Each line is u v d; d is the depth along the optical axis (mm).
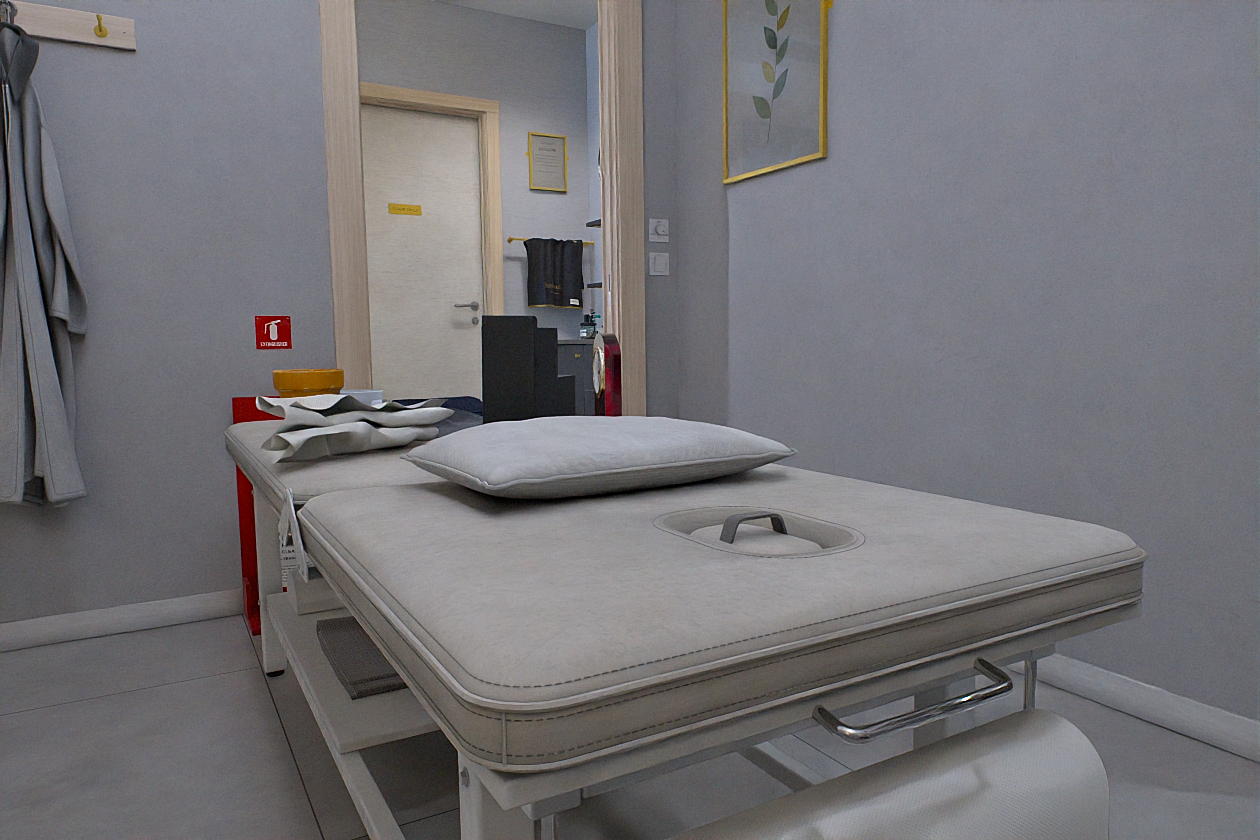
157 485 2430
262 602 2050
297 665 1640
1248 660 1618
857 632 623
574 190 5101
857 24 2384
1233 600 1634
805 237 2621
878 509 916
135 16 2317
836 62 2463
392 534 849
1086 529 837
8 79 2063
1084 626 795
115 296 2344
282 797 1528
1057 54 1878
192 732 1788
